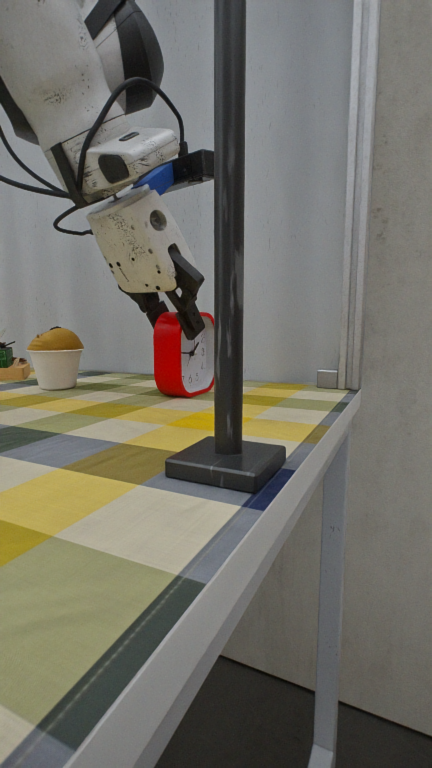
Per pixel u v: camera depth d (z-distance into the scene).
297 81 0.601
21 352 0.940
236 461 0.240
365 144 0.529
